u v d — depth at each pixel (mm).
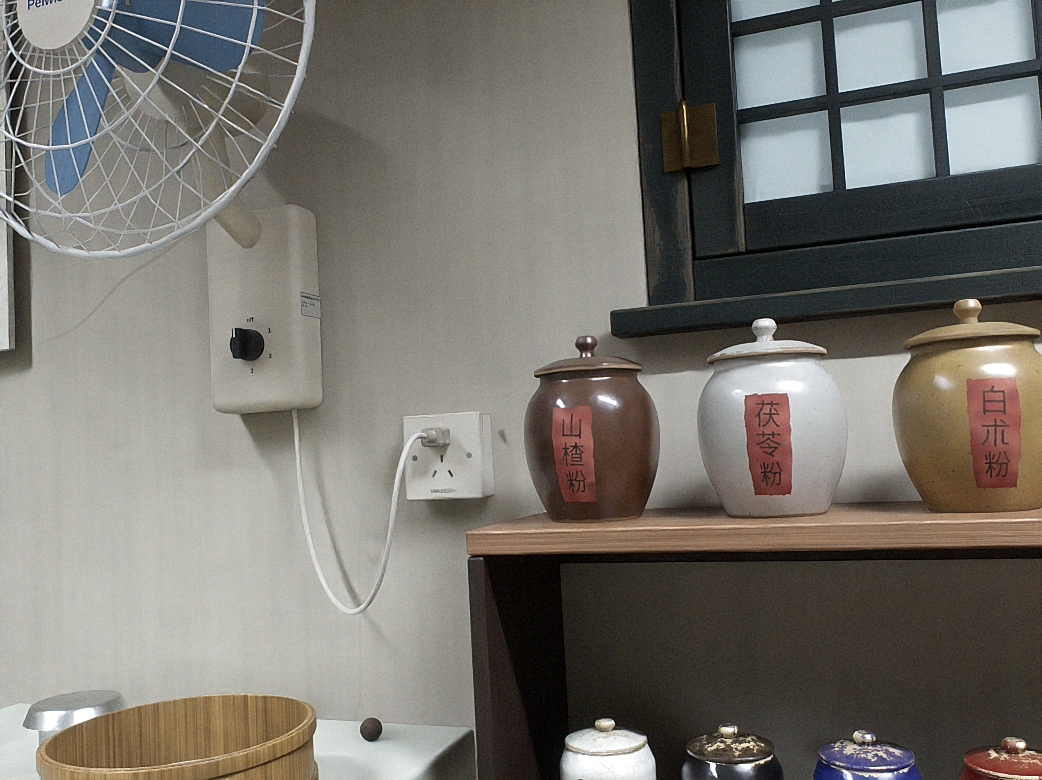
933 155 857
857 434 843
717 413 727
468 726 960
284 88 1068
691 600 888
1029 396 650
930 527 637
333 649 1017
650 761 765
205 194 957
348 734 899
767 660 862
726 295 895
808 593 852
